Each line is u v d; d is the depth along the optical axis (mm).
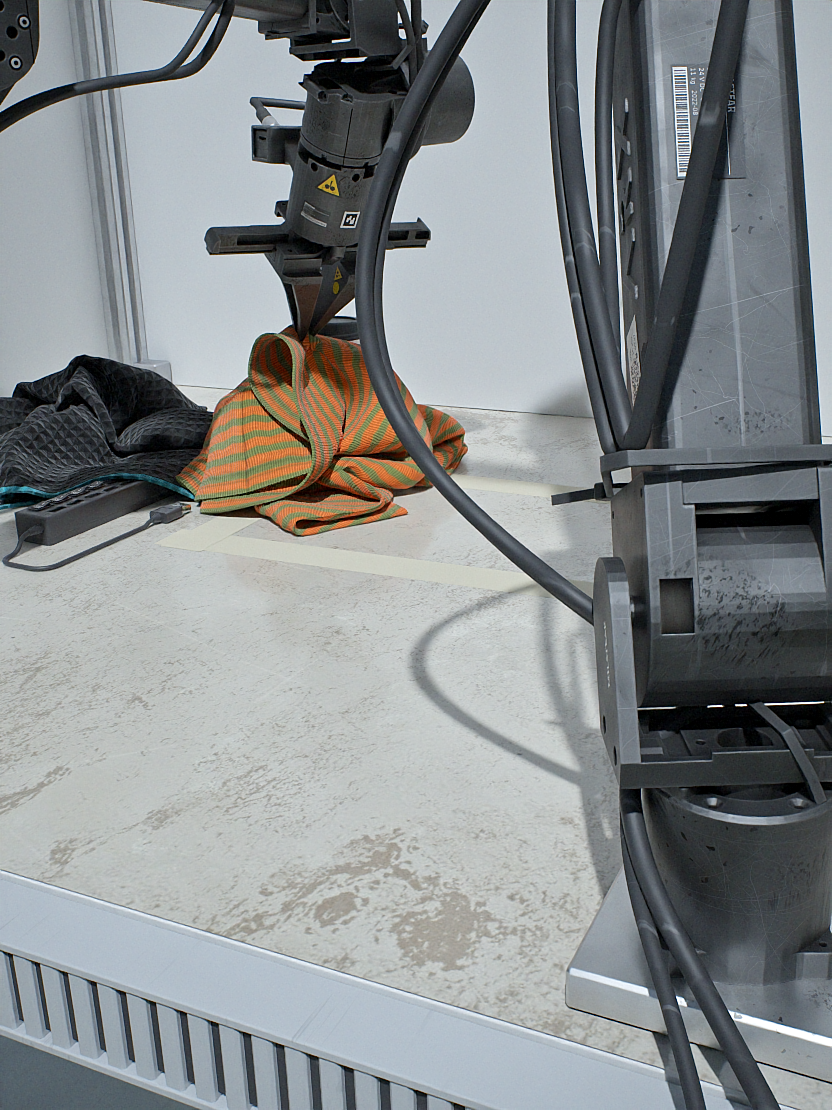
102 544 812
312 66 1128
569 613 686
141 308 1296
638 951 385
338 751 544
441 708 581
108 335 1292
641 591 363
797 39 948
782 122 371
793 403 362
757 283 366
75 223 1232
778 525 365
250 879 454
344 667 627
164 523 859
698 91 371
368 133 788
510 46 1044
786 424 362
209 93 1183
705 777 357
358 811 497
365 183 816
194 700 596
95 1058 428
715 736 377
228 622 687
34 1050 1221
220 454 887
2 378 1167
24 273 1177
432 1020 385
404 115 422
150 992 402
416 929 424
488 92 1065
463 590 724
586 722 564
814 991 366
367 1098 374
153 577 759
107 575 764
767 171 369
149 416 1058
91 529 852
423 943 416
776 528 364
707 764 355
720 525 366
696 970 352
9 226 1152
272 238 847
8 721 580
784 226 368
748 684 360
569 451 1013
